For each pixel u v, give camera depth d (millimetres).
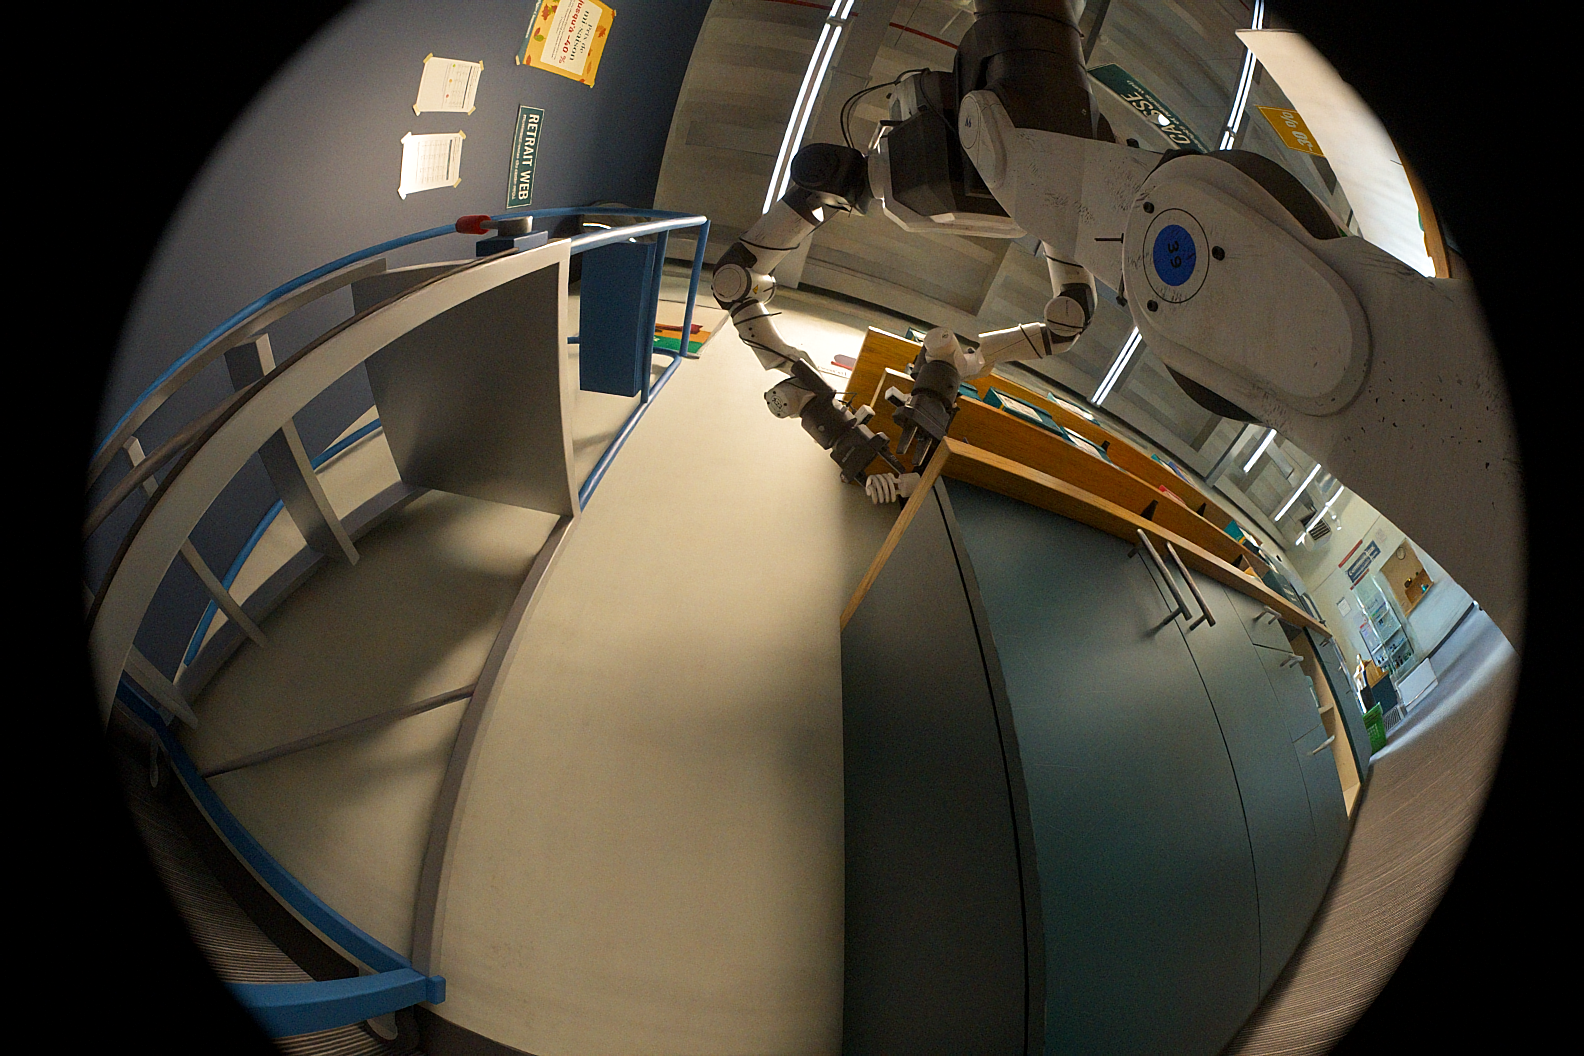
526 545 692
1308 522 3537
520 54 433
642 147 1756
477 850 346
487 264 253
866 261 2933
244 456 75
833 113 1541
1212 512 1501
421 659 480
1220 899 170
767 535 884
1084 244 208
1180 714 327
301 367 103
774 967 363
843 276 2606
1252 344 75
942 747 359
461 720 453
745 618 732
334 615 437
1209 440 3590
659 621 678
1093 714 300
